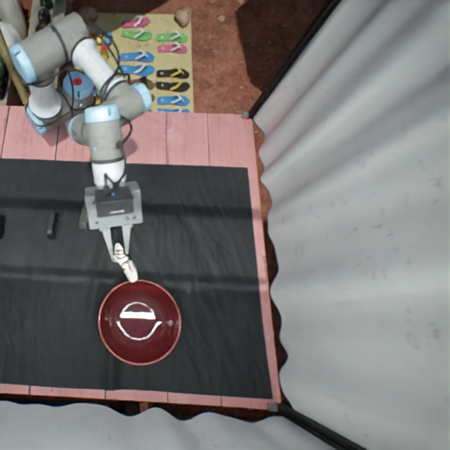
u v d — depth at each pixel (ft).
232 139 3.339
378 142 1.852
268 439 2.217
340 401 1.994
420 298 1.594
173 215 3.090
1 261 2.972
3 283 2.911
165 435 2.021
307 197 2.451
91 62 1.998
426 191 1.627
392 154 1.765
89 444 1.825
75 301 2.858
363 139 1.995
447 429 1.433
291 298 2.570
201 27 7.442
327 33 2.373
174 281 2.902
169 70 7.036
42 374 2.680
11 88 6.004
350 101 2.068
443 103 1.537
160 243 3.010
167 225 3.061
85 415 2.312
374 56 1.953
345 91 2.131
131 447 1.972
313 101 2.467
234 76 7.028
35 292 2.884
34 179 3.219
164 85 6.919
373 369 1.862
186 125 3.395
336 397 2.022
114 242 3.015
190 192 3.162
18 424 2.140
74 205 3.131
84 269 2.943
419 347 1.577
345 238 2.107
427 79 1.681
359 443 1.956
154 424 2.246
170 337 2.617
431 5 1.648
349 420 1.974
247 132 3.362
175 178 3.208
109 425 2.204
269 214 3.046
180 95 6.838
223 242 3.007
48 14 5.712
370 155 1.887
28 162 3.277
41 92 2.325
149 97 1.957
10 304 2.854
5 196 3.166
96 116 1.602
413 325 1.618
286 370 2.602
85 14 7.328
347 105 2.092
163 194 3.157
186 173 3.224
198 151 3.301
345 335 2.021
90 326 2.791
